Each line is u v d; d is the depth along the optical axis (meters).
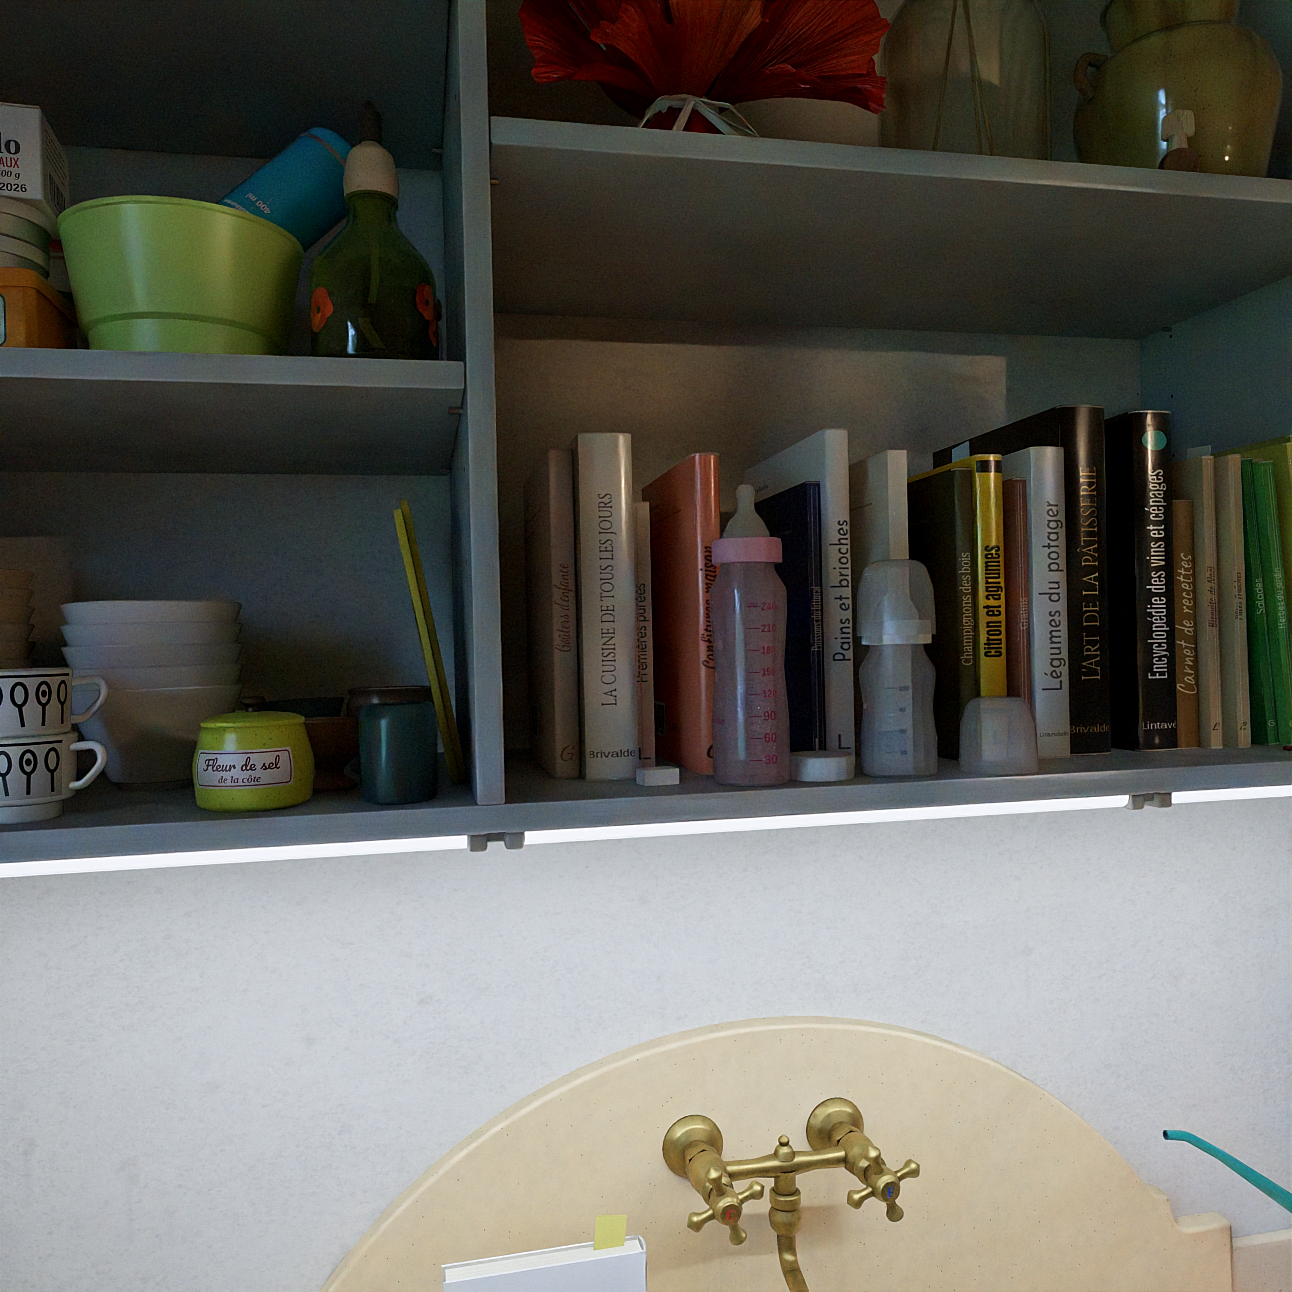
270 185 0.726
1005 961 1.144
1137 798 0.823
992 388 1.141
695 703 0.804
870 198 0.775
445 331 1.020
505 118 0.678
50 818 0.655
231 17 0.759
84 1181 0.953
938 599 0.872
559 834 0.731
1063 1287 1.126
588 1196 1.019
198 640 0.773
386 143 0.954
